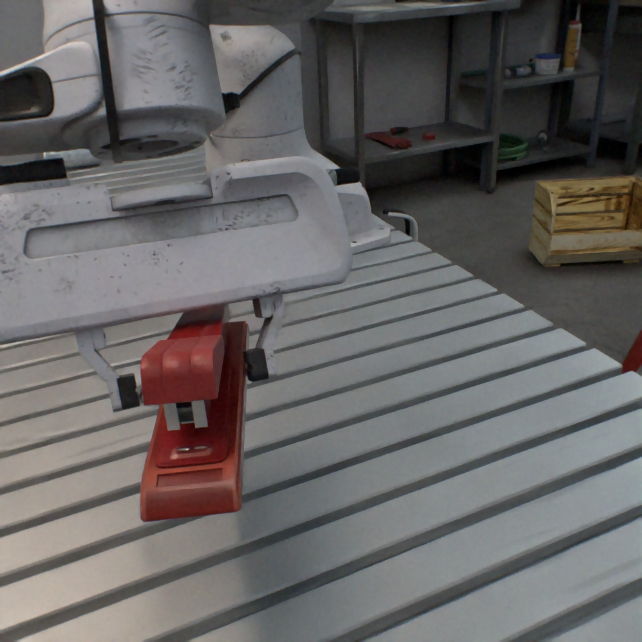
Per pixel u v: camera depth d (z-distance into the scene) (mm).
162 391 310
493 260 2832
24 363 612
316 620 367
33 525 445
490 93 3388
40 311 352
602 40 4045
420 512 434
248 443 500
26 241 353
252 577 393
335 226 394
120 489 463
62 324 356
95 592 388
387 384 561
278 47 701
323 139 3402
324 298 702
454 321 650
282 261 389
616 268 2721
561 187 2766
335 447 493
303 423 519
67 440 511
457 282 733
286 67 706
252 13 387
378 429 509
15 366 609
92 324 361
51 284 354
